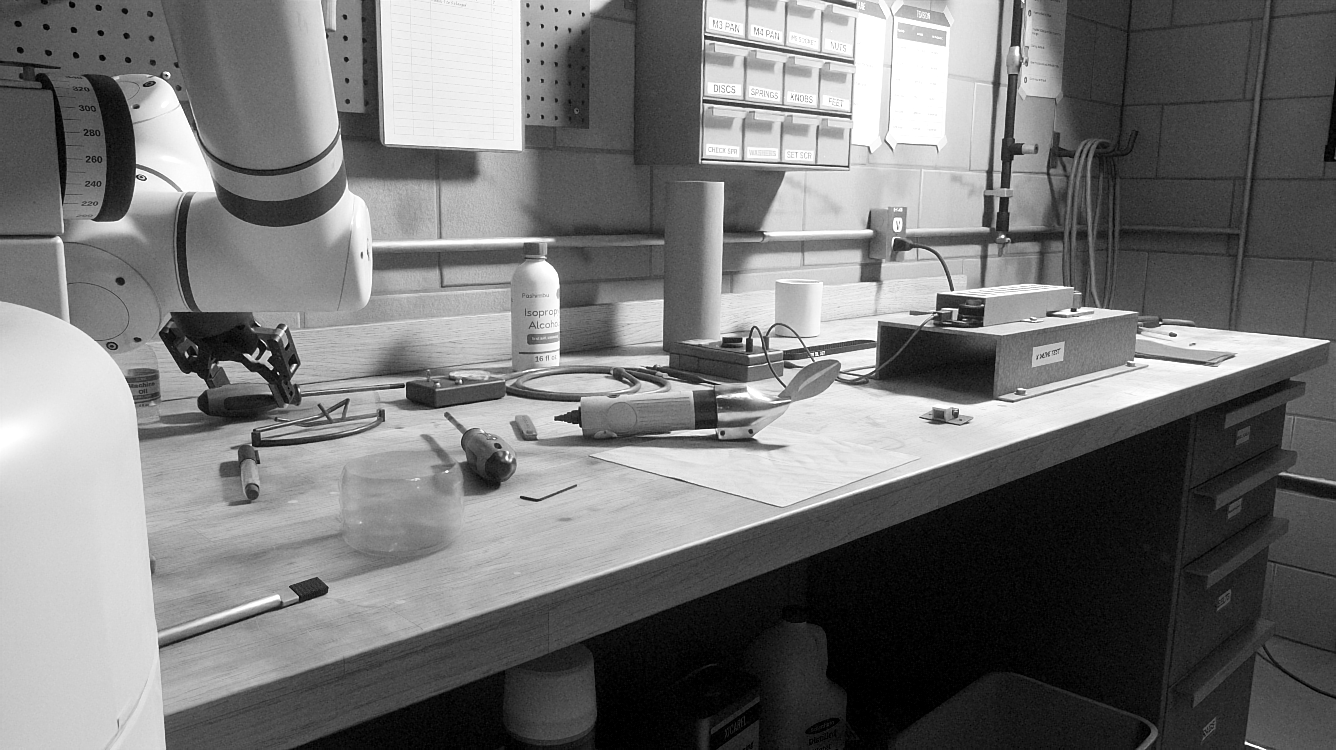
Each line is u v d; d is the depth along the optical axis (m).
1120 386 1.368
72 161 0.615
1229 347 1.754
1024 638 1.792
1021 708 1.678
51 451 0.095
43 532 0.092
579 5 1.505
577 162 1.575
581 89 1.528
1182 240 2.819
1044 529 1.744
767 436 1.048
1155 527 1.609
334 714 0.545
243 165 0.721
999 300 1.343
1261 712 2.345
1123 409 1.236
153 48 1.115
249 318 1.031
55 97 0.613
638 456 0.960
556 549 0.709
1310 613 2.686
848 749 1.820
